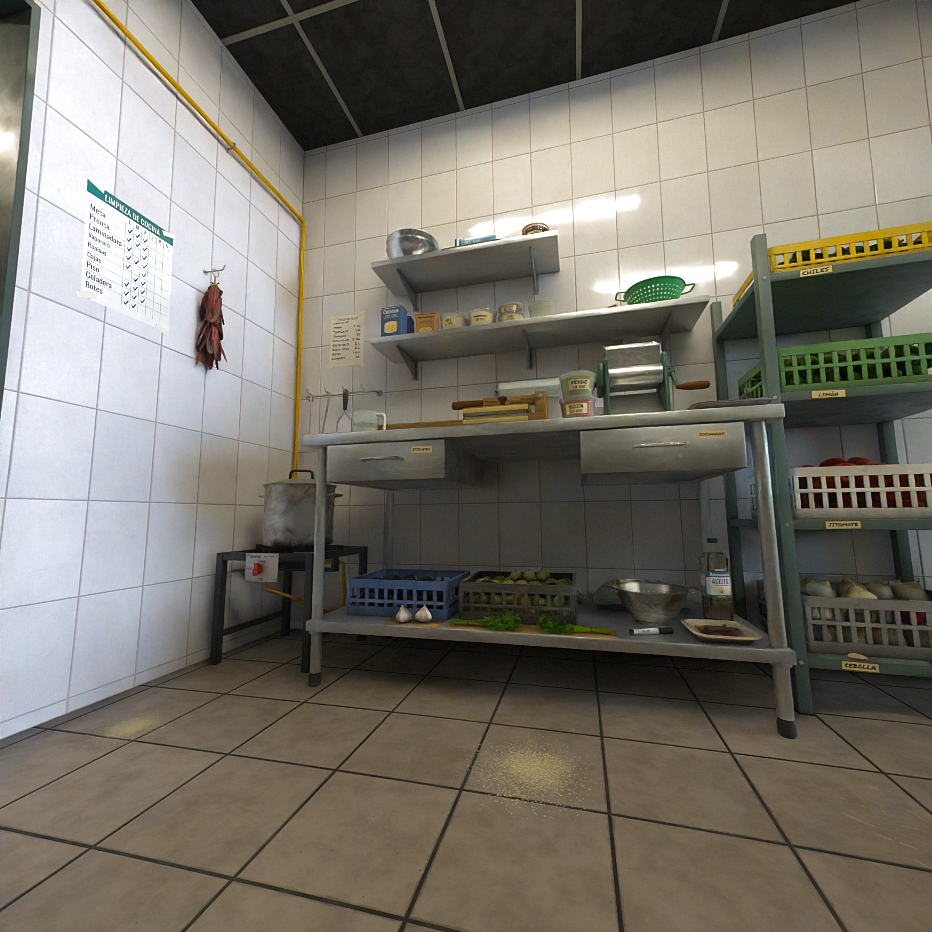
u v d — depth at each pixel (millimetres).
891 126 1808
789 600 1291
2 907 666
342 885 685
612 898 658
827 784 934
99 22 1493
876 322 1708
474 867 716
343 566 2184
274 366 2250
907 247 1361
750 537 1771
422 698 1371
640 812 844
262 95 2259
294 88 2222
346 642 1996
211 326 1786
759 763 1009
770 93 1944
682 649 1194
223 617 1758
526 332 1899
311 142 2533
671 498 1862
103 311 1451
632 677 1535
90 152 1440
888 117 1815
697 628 1345
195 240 1815
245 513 2017
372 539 2202
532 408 2063
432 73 2151
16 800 914
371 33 1978
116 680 1448
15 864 747
